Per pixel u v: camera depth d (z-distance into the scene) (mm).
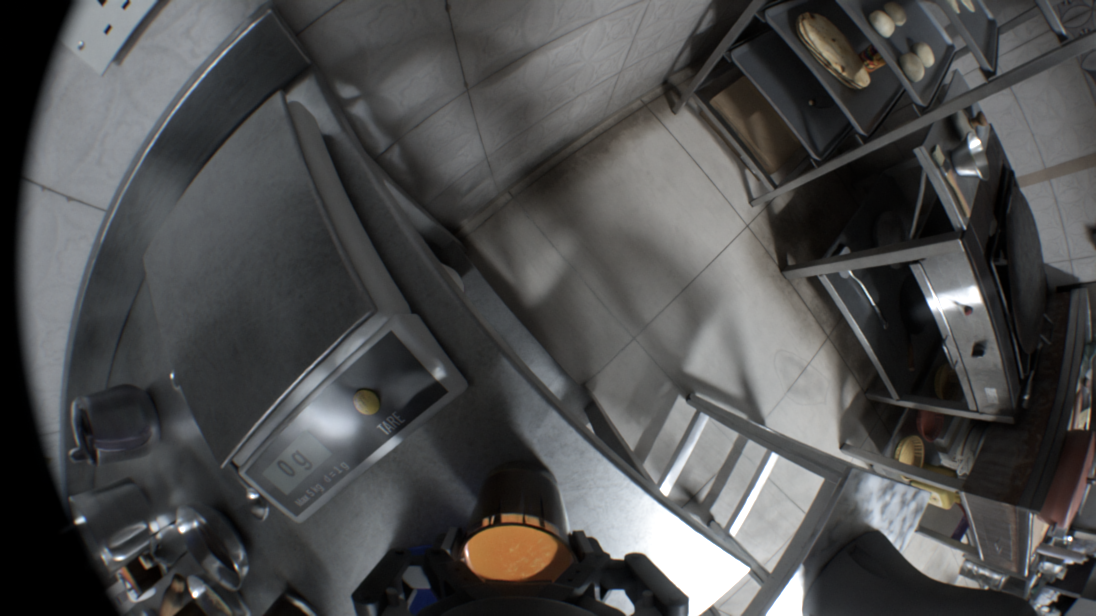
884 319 1209
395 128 454
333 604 152
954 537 1209
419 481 213
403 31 312
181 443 117
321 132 216
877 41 580
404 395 192
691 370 1213
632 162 1242
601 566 137
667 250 1239
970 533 1629
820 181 1495
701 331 1240
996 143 823
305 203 156
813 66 755
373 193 229
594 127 1213
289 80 201
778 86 979
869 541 471
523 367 262
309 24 195
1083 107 498
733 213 1334
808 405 1341
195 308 115
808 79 1028
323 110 217
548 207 1139
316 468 159
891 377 1225
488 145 763
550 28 539
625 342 1160
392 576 89
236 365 126
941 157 626
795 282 1383
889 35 607
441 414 227
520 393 247
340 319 158
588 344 1125
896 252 840
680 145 1305
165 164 107
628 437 1122
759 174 1198
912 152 1242
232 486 139
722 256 1298
